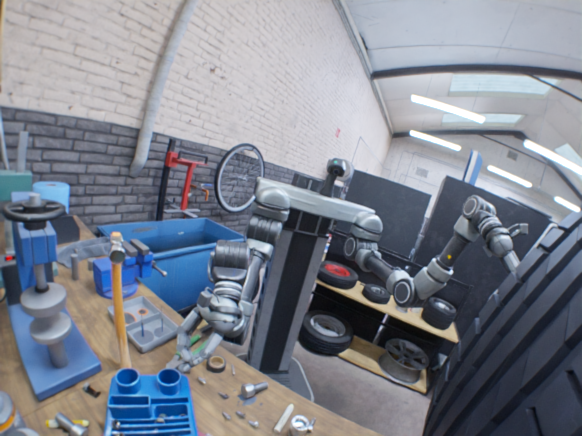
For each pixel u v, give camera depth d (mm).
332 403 1572
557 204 6689
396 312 1916
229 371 550
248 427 423
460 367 191
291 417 485
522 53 2825
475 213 579
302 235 1130
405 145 8245
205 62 1353
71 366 313
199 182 1844
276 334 1279
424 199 2113
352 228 1063
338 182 4973
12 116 468
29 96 506
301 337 2102
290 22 1830
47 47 467
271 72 1995
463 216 629
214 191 2045
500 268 1965
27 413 192
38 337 240
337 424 502
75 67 646
